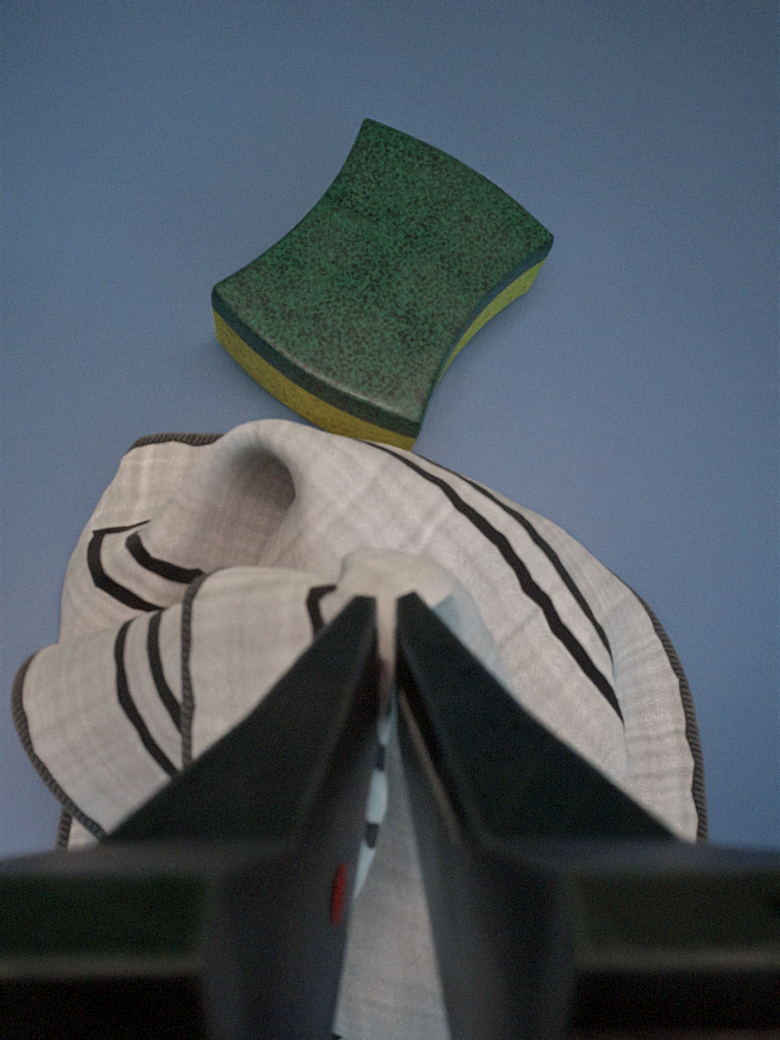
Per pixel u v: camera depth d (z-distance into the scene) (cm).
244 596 14.6
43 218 27.9
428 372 24.9
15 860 5.9
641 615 25.9
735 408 29.3
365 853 14.5
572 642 23.1
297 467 20.9
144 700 17.6
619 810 7.5
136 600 22.1
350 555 13.6
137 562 21.8
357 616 11.3
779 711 26.1
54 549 24.6
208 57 30.9
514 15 33.5
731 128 33.2
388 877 18.1
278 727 8.8
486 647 14.6
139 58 30.4
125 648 18.3
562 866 5.2
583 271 30.2
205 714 14.8
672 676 25.8
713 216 31.8
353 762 9.8
